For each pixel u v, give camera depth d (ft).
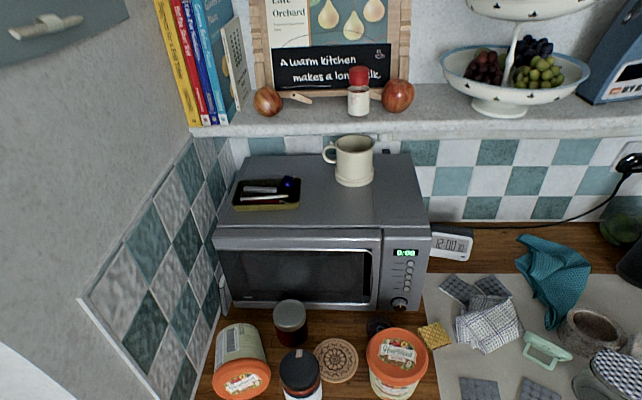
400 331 2.304
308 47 2.452
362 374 2.474
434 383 2.386
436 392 2.338
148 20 1.940
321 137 3.132
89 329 1.492
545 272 2.877
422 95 2.609
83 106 1.461
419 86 2.743
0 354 1.186
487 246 3.304
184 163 2.359
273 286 2.768
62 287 1.349
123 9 1.688
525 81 2.058
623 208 3.347
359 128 2.357
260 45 2.591
